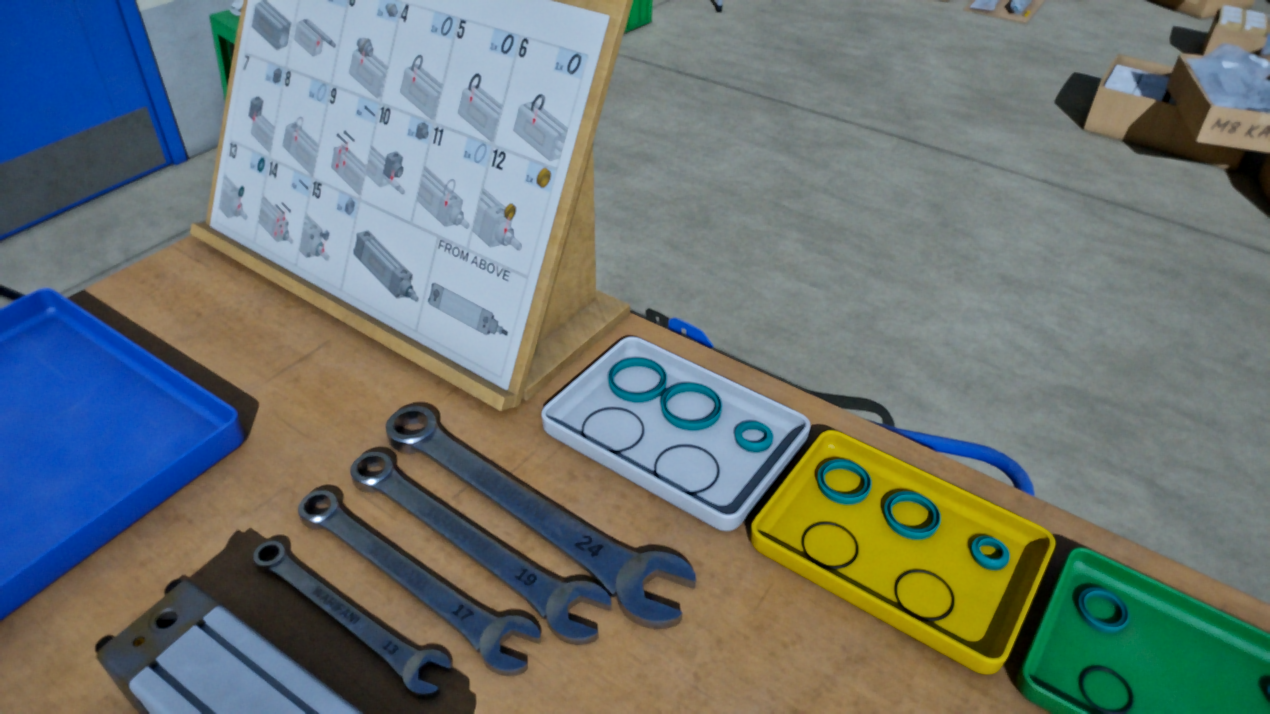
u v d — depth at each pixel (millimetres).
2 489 631
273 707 445
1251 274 2412
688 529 618
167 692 450
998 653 536
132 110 2650
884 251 2473
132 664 461
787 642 549
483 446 678
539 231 673
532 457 669
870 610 558
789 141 2993
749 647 546
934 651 544
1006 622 555
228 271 856
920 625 537
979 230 2567
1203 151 2907
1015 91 3358
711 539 611
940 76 3456
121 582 575
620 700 518
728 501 633
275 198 833
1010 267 2420
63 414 693
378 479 634
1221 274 2409
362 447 675
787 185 2757
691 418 698
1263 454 1871
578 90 643
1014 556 596
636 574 577
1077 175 2841
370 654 539
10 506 618
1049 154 2952
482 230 703
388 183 752
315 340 775
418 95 725
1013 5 4029
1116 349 2147
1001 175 2830
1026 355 2126
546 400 718
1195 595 575
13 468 647
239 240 868
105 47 2508
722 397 716
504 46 674
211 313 804
